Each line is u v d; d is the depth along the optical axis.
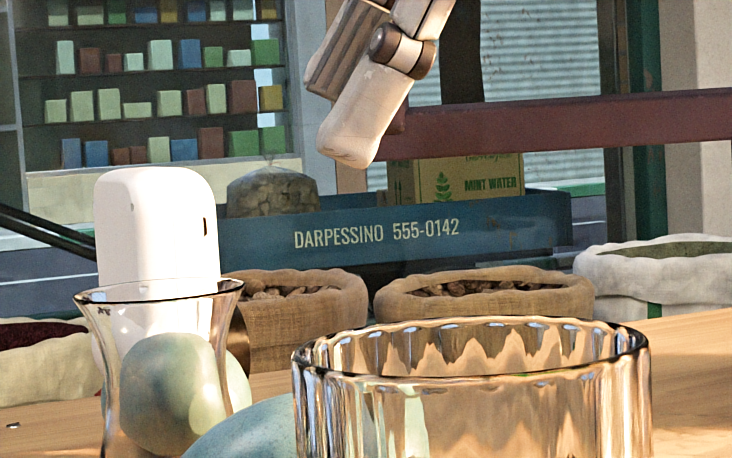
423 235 3.584
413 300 2.228
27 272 9.053
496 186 3.729
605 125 0.632
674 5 2.902
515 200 3.644
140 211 0.582
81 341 1.940
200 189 0.595
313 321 2.052
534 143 0.635
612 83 3.205
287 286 2.356
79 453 0.590
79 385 1.936
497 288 2.500
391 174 3.854
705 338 0.772
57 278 8.549
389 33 0.373
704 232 2.878
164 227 0.584
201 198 0.593
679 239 2.699
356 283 2.181
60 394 1.908
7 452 0.601
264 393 0.695
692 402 0.614
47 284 8.257
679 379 0.666
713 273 2.342
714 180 2.879
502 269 2.523
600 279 2.440
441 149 0.636
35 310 7.072
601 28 3.185
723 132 0.632
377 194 4.202
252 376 0.743
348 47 0.429
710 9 2.851
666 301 2.363
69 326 2.147
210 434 0.397
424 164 3.663
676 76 2.918
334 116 0.389
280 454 0.380
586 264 2.480
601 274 2.435
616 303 2.434
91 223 13.441
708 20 2.851
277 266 3.487
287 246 3.491
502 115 0.632
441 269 3.543
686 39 2.873
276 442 0.382
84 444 0.607
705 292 2.349
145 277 0.584
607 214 3.220
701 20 2.844
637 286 2.381
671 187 2.972
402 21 0.375
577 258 2.537
